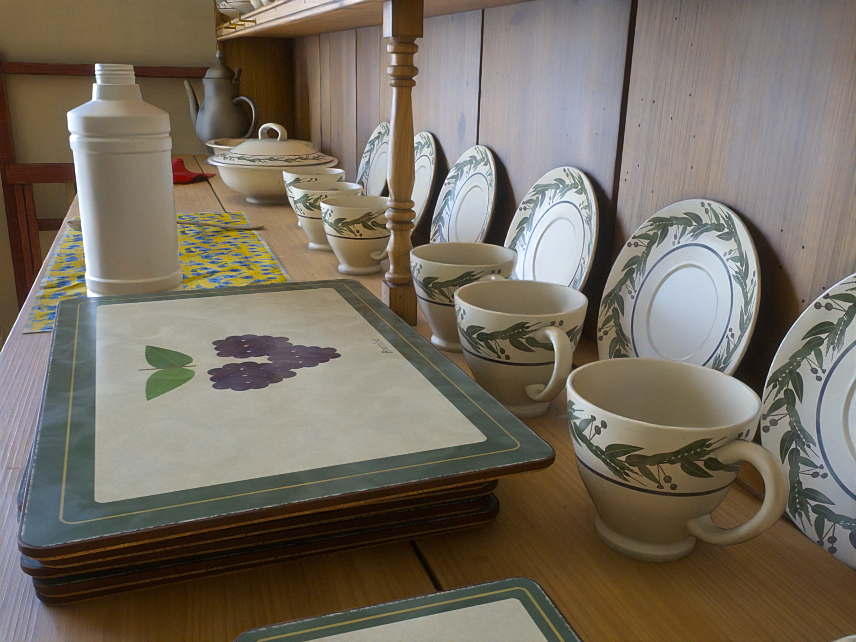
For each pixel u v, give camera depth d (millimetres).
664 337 533
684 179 531
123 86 645
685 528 355
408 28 609
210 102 1708
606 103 613
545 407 517
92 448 349
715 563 364
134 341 483
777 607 336
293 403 400
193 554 342
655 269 551
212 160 1261
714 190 504
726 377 380
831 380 407
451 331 617
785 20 439
